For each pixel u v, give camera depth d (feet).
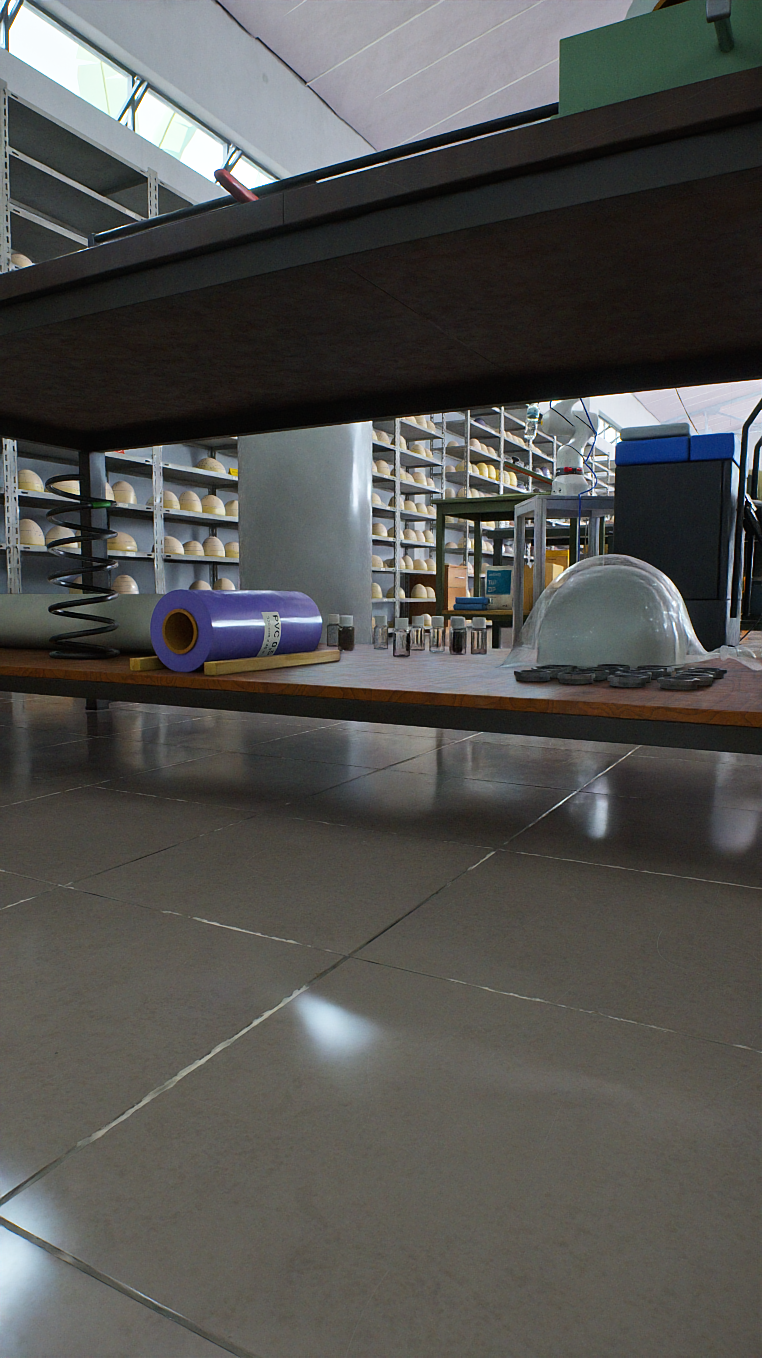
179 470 17.645
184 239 4.026
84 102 16.469
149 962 2.766
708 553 9.522
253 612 4.850
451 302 4.750
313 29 21.023
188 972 2.694
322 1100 2.006
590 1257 1.514
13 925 3.069
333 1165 1.772
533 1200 1.665
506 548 33.956
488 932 3.029
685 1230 1.578
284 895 3.403
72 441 8.506
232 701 4.222
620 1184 1.709
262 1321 1.376
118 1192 1.683
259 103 21.255
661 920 3.137
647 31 3.053
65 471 16.653
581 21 22.442
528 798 5.058
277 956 2.819
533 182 3.263
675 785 5.412
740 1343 1.326
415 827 4.422
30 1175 1.726
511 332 5.288
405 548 28.894
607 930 3.045
